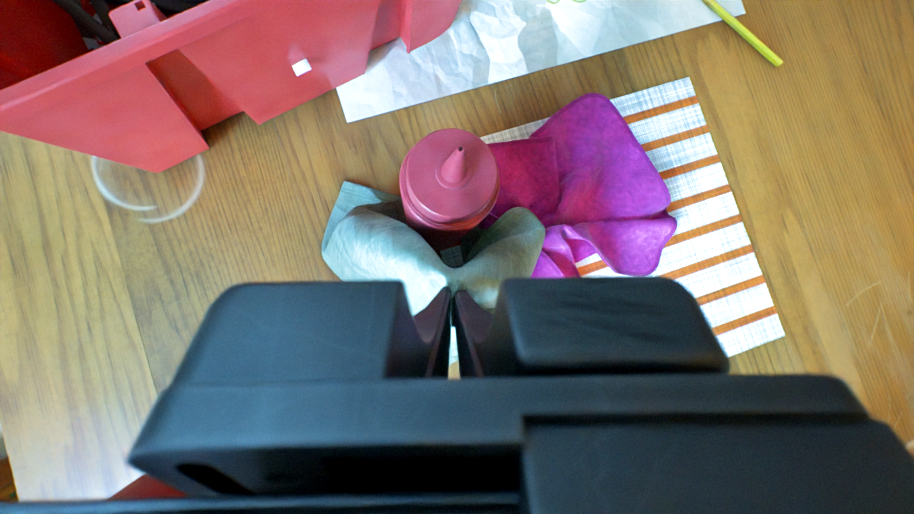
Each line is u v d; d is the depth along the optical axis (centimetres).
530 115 38.2
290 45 27.1
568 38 39.1
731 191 39.3
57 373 32.6
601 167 37.4
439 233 22.1
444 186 18.9
